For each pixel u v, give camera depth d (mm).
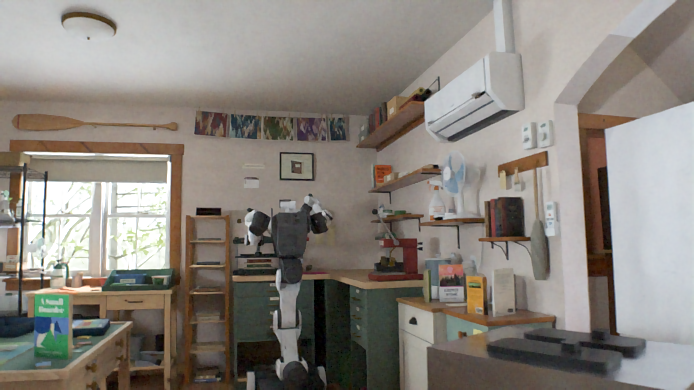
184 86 3700
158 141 4155
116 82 3557
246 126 4323
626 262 1919
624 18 1653
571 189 2035
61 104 3979
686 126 1639
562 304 1988
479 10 2550
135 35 2770
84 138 4002
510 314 2084
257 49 3034
